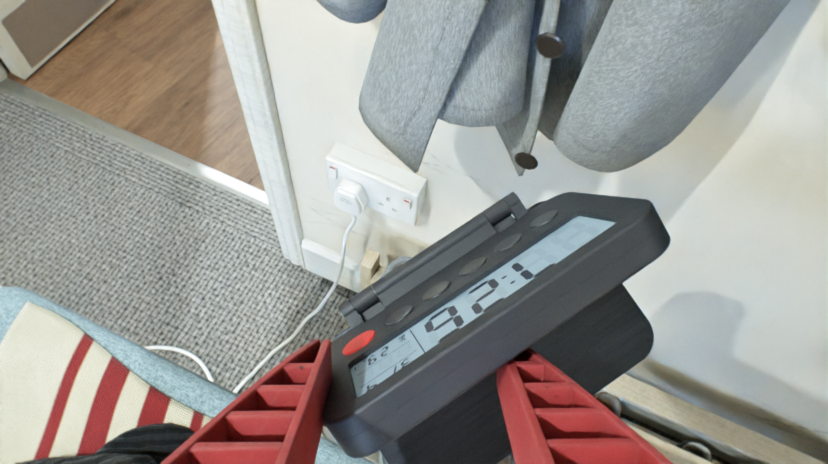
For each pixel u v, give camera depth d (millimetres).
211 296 1299
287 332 1273
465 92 435
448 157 824
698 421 980
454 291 183
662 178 686
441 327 168
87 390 358
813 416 961
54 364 364
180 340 1250
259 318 1284
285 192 1080
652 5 337
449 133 782
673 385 1079
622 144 418
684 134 623
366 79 505
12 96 1511
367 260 1037
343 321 1293
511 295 156
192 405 359
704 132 611
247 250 1356
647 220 155
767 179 624
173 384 364
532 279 162
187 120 1511
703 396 1065
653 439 961
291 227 1203
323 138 918
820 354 824
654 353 1016
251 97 883
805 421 985
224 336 1260
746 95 557
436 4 394
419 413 148
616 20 360
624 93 383
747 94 556
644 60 362
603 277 154
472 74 423
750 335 858
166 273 1317
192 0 1707
